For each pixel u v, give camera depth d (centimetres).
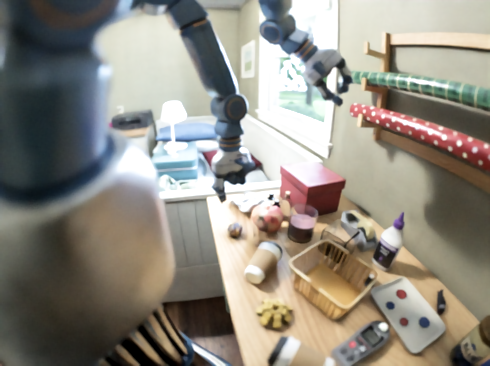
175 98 252.3
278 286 48.4
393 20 48.9
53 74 9.9
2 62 6.6
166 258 29.4
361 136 76.5
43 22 7.2
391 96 58.9
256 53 184.8
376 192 71.4
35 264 12.0
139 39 210.4
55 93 10.2
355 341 31.3
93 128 15.2
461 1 24.9
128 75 224.9
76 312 15.6
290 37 42.3
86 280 16.8
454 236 40.3
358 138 78.3
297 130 121.7
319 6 79.6
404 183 58.4
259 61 179.7
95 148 16.4
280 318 37.8
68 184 14.8
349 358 28.2
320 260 55.9
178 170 148.8
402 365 25.4
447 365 21.1
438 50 37.8
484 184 31.1
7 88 7.3
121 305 21.4
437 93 35.6
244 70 229.1
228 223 71.6
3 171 9.9
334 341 34.0
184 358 45.4
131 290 22.8
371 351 28.6
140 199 23.2
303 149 113.0
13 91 7.7
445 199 43.7
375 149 70.1
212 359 70.3
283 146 131.1
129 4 28.1
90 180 16.0
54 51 9.7
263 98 184.3
